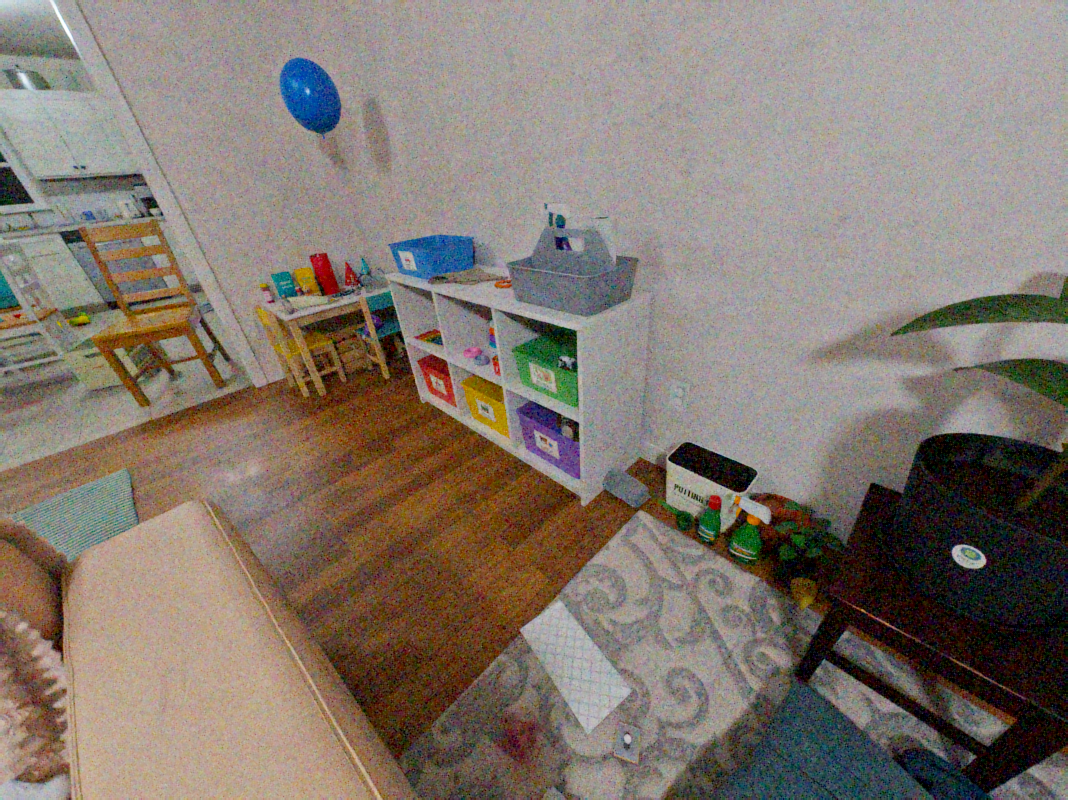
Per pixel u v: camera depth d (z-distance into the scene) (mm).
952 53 669
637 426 1504
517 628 1060
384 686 964
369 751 403
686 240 1123
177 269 2545
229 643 482
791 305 1002
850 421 1017
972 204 722
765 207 953
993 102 660
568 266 1200
